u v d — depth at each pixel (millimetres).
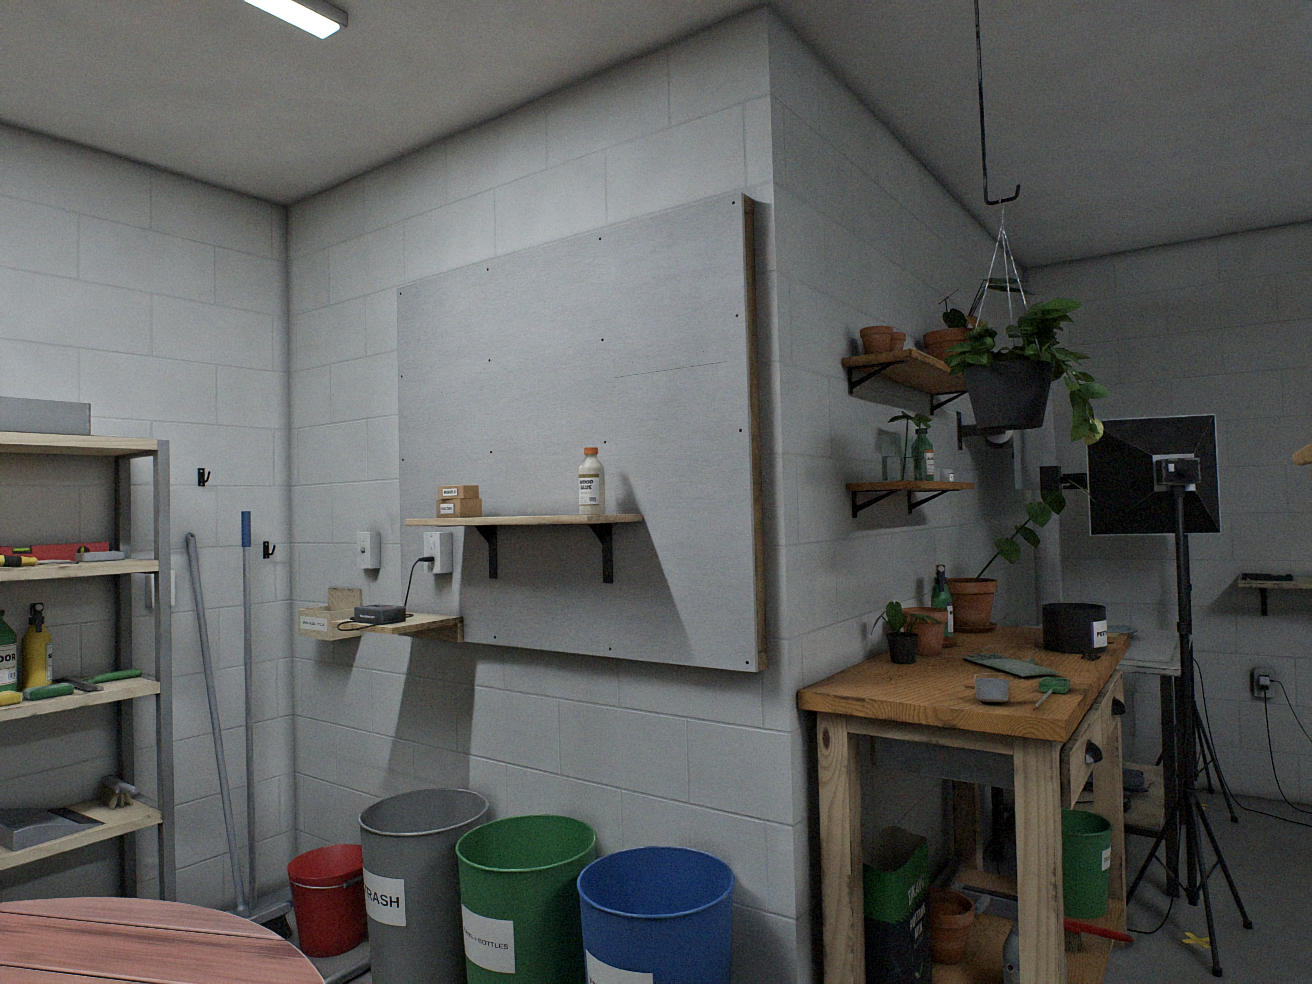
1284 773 3408
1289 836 3053
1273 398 3447
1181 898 2616
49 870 2282
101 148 2446
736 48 1878
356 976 2308
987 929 2209
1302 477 3387
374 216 2657
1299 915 2475
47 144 2348
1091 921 2229
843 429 2090
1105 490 2659
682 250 1890
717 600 1826
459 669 2398
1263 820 3214
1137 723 3728
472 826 2111
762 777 1821
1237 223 3402
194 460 2661
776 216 1827
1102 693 2063
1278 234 3439
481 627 2263
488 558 2249
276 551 2879
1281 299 3433
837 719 1784
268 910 2469
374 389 2646
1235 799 3449
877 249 2349
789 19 1900
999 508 3431
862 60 2086
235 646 2746
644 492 1945
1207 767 3499
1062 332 3928
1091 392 1548
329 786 2771
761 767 1823
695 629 1859
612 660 2069
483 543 2261
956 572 2872
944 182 2905
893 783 2287
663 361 1917
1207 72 2169
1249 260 3499
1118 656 2177
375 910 2057
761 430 1831
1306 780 3364
